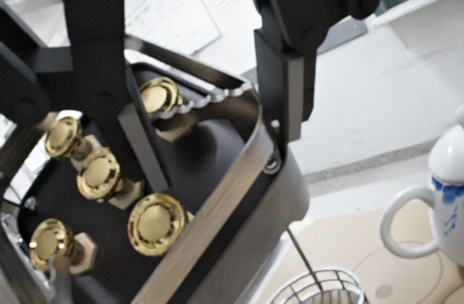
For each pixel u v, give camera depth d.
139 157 0.101
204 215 0.100
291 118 0.112
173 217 0.115
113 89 0.081
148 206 0.120
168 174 0.112
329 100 2.321
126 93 0.083
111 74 0.078
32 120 0.078
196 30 2.568
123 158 0.104
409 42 1.866
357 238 0.324
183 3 2.505
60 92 0.081
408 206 0.321
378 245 0.297
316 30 0.088
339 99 2.280
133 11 2.770
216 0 2.371
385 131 2.213
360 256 0.298
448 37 1.730
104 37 0.070
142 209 0.122
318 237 0.364
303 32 0.089
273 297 0.274
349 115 2.297
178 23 2.616
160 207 0.117
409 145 2.158
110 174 0.132
